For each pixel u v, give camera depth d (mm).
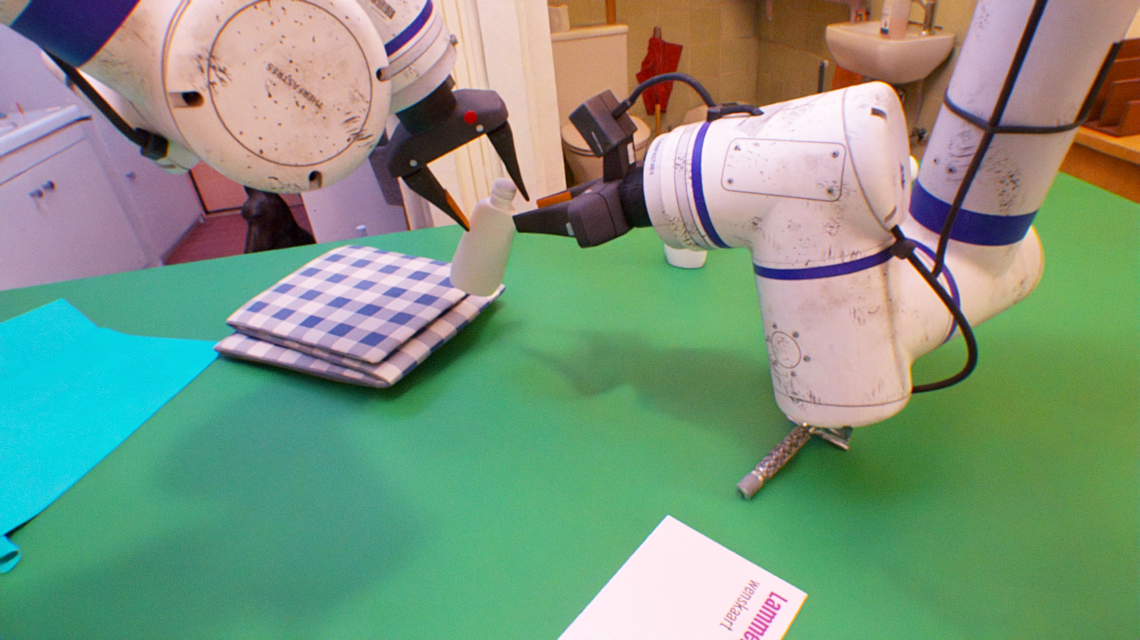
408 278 771
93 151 2474
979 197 433
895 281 427
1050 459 503
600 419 596
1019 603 404
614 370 658
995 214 436
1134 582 408
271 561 489
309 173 288
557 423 596
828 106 396
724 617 415
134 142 349
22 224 2046
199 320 833
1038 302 692
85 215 2371
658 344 691
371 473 562
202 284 926
